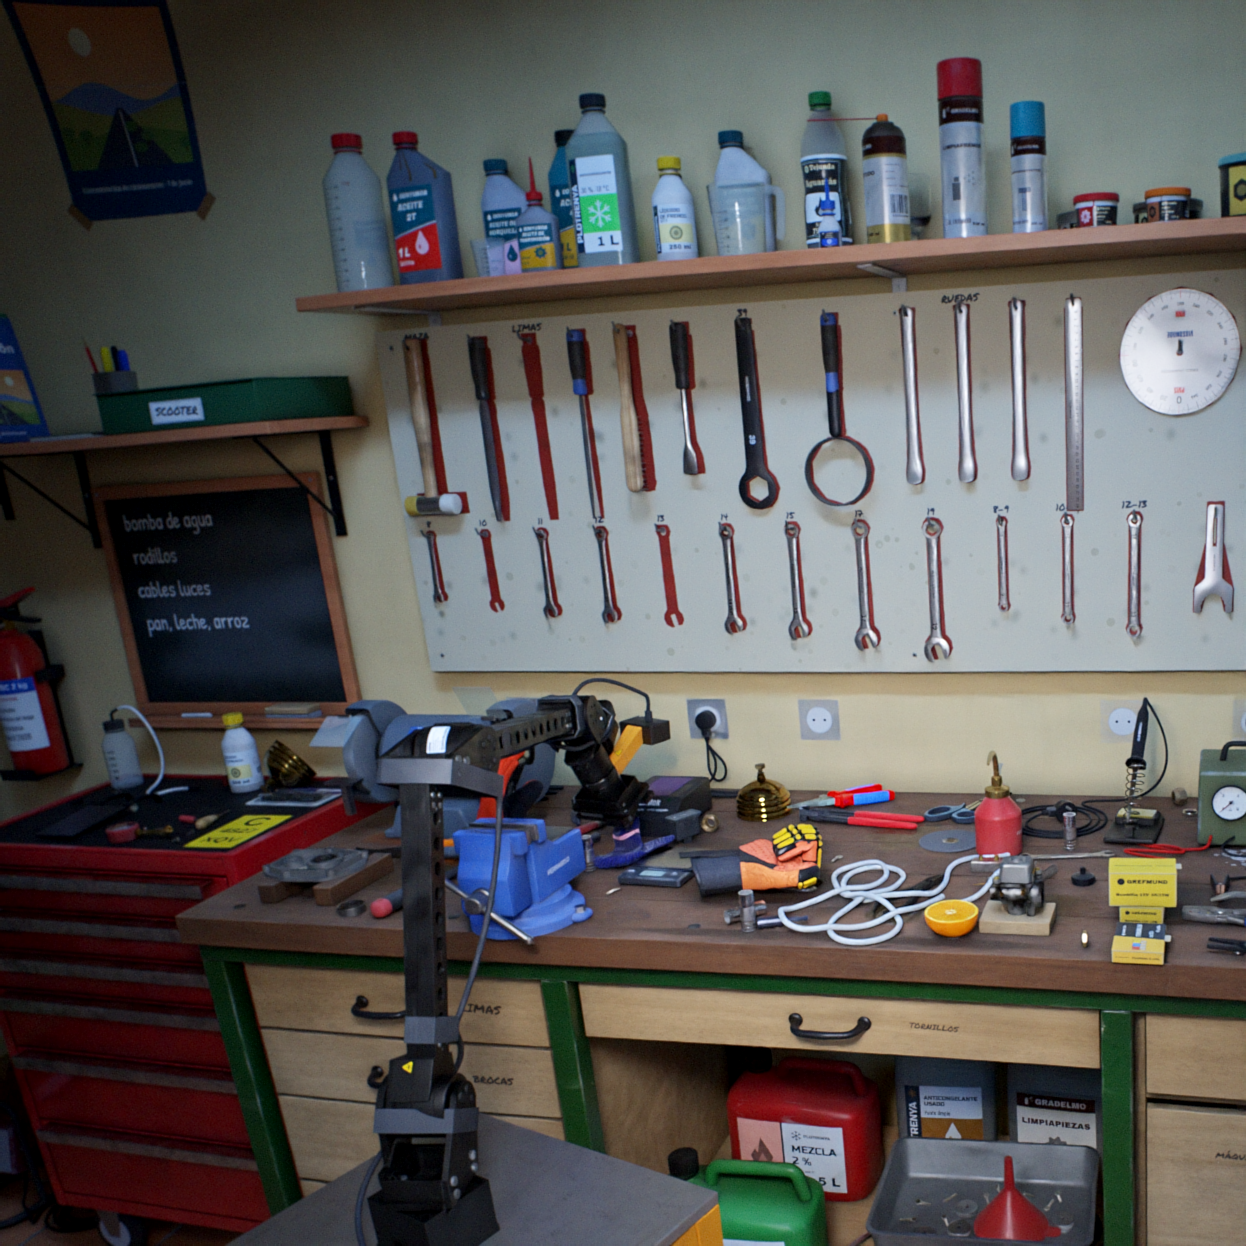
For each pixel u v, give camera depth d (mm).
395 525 2332
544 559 2234
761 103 1967
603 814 1913
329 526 2360
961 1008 1669
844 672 2238
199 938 1840
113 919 2132
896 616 2141
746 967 1657
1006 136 1910
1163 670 2116
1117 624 2066
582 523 2209
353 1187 1455
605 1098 1968
